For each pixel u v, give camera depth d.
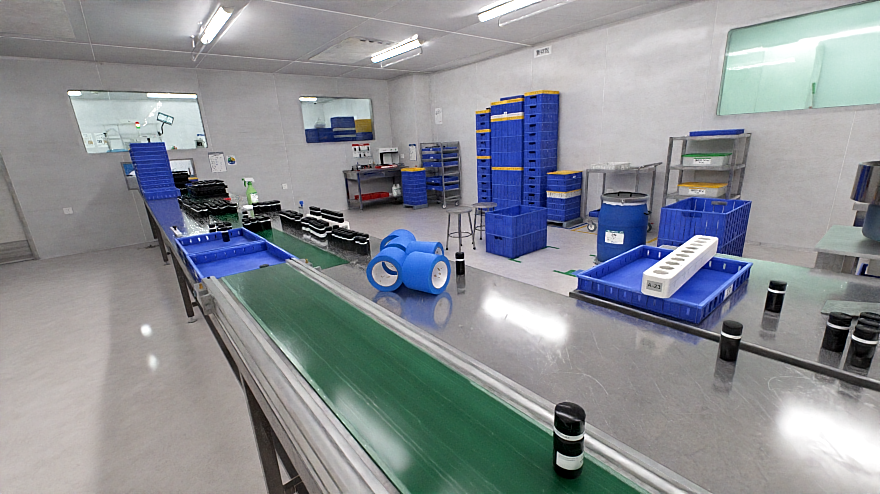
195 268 1.294
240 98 6.218
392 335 0.690
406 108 7.517
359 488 0.383
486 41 5.137
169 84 5.610
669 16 4.165
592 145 5.157
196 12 3.508
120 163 5.426
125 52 4.700
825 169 3.501
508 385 0.534
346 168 7.609
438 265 1.114
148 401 1.998
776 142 3.718
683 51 4.137
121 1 3.173
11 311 3.337
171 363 2.352
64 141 5.032
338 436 0.454
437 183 7.689
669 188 4.540
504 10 3.778
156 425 1.816
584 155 5.277
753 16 3.649
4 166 4.739
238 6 3.419
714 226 2.529
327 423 0.476
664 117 4.417
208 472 1.531
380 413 0.491
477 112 5.992
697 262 0.995
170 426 1.804
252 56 5.238
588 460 0.403
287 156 6.850
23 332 2.906
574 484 0.377
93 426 1.835
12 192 4.821
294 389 0.555
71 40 4.124
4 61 4.589
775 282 0.860
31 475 1.568
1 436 1.804
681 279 0.911
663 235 2.789
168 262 4.597
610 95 4.831
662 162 4.537
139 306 3.284
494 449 0.424
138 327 2.878
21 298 3.647
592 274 1.081
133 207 5.608
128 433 1.774
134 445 1.698
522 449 0.422
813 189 3.591
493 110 5.730
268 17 3.743
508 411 0.482
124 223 5.577
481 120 5.964
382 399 0.518
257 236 1.736
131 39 4.200
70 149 5.081
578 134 5.277
